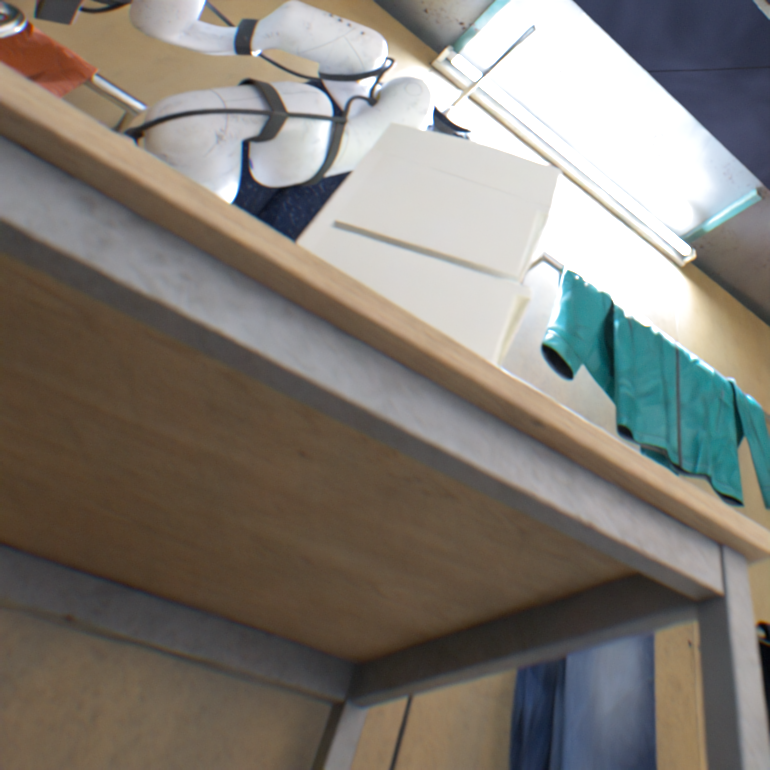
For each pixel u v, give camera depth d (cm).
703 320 194.1
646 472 41.8
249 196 86.1
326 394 31.2
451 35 173.4
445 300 45.8
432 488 43.7
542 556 49.3
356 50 86.4
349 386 31.9
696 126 186.3
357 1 158.6
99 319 34.5
